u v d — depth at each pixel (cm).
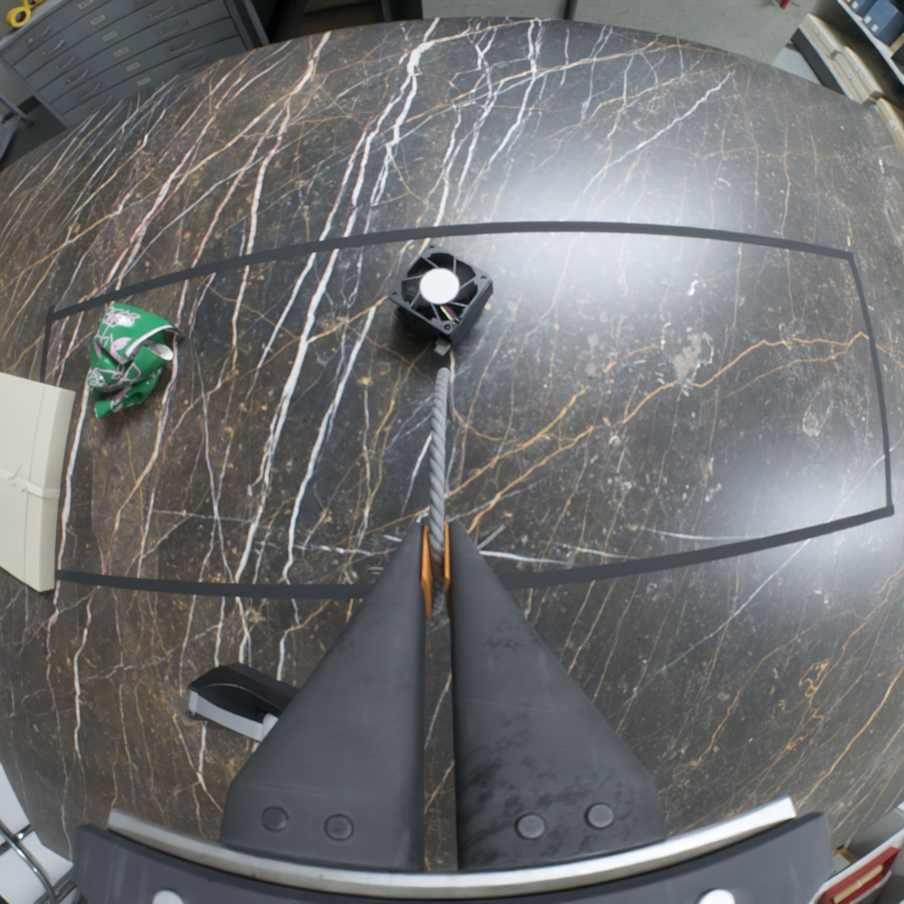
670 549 37.7
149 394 37.9
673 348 39.2
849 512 37.9
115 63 93.2
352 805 5.4
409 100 41.6
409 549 10.9
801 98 43.0
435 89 41.8
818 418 38.8
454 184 40.6
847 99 43.6
